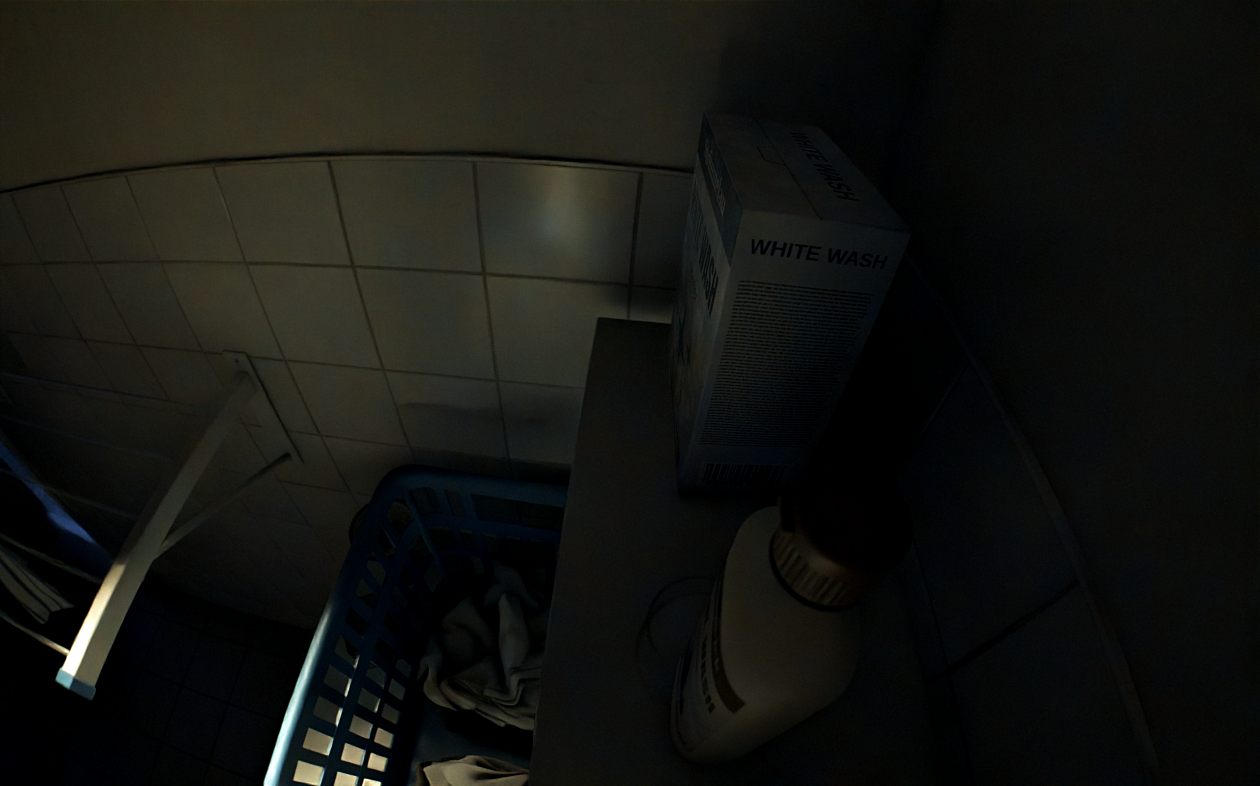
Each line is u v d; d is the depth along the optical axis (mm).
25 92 321
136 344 598
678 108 417
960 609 277
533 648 600
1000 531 254
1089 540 196
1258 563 109
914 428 363
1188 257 151
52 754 832
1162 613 147
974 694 245
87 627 331
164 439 756
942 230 350
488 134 432
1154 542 159
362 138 428
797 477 370
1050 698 190
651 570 333
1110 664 162
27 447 842
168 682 1166
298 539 969
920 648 310
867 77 388
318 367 622
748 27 367
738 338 281
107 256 487
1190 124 142
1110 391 194
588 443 404
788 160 287
